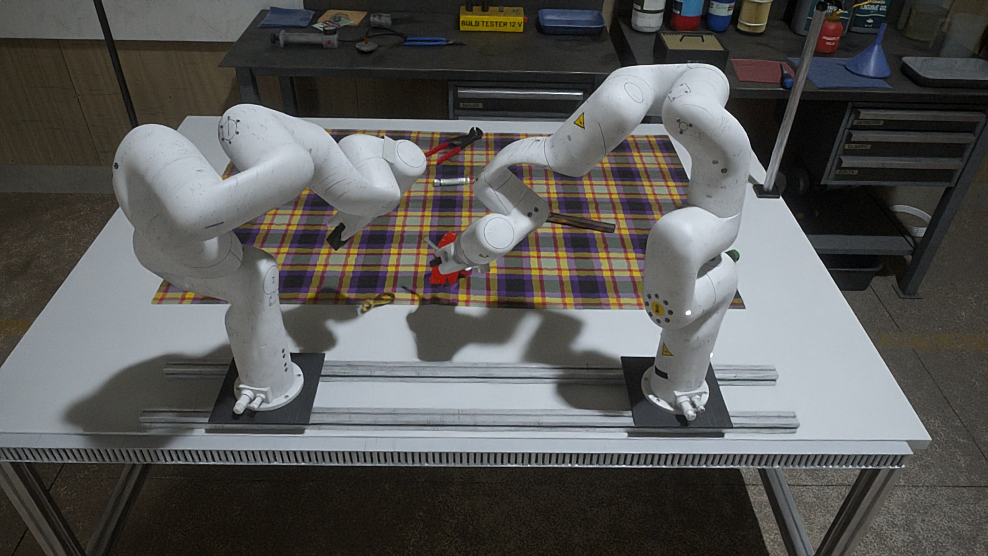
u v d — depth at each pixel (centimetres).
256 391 127.9
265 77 304.4
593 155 111.8
